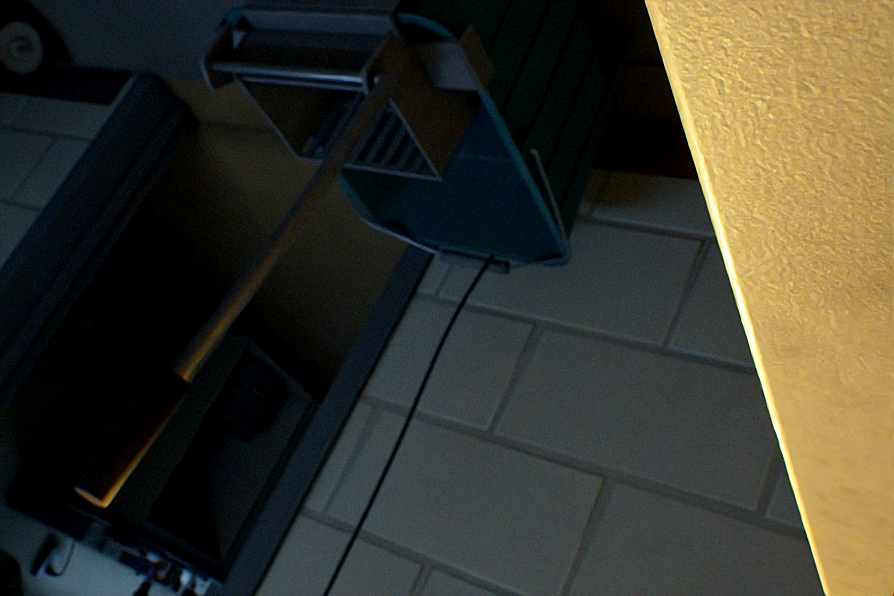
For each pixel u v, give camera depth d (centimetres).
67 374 381.0
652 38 150.6
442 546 141.9
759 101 15.4
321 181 100.1
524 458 144.4
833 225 17.3
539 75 129.4
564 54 134.2
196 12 203.2
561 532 136.0
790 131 15.7
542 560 134.9
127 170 234.0
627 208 161.6
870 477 25.9
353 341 351.6
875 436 23.7
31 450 374.0
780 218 17.8
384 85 105.6
